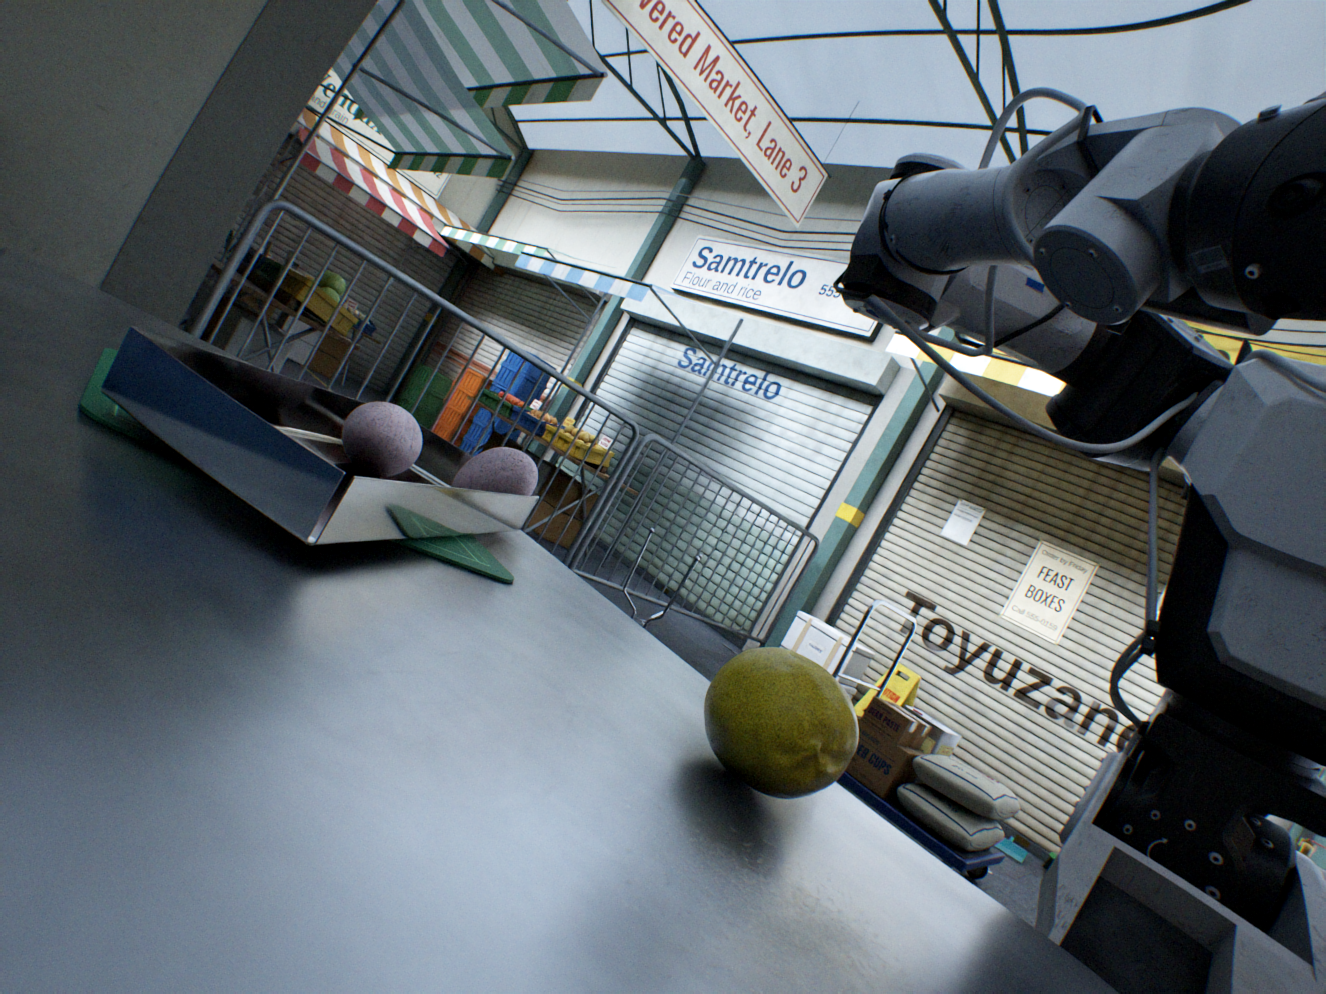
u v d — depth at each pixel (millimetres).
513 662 380
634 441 4038
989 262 488
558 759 298
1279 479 525
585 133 10052
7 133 2025
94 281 2231
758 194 7878
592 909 209
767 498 6476
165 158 2240
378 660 295
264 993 122
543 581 609
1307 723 521
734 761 369
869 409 6143
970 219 470
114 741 159
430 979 147
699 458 7129
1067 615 4669
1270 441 531
